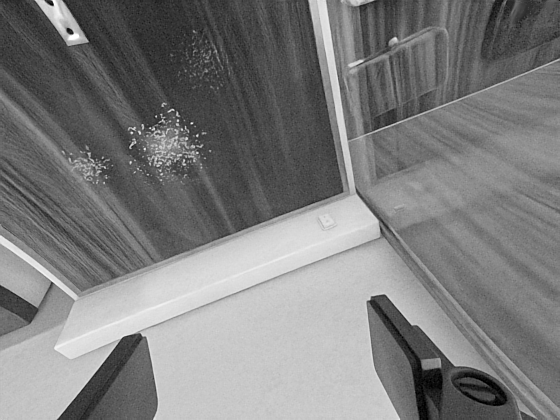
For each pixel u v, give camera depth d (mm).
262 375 402
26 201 424
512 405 77
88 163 414
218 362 431
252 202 504
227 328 467
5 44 341
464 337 377
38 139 388
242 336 450
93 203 445
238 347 439
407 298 429
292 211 534
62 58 352
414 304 420
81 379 473
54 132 387
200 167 452
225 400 393
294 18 379
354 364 384
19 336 573
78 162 411
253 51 387
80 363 494
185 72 382
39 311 605
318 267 506
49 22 337
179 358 451
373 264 484
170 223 490
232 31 371
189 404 401
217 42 373
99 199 444
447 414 75
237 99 413
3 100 363
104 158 415
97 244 481
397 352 98
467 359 361
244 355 428
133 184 443
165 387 426
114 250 494
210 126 424
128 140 410
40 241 458
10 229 440
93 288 523
